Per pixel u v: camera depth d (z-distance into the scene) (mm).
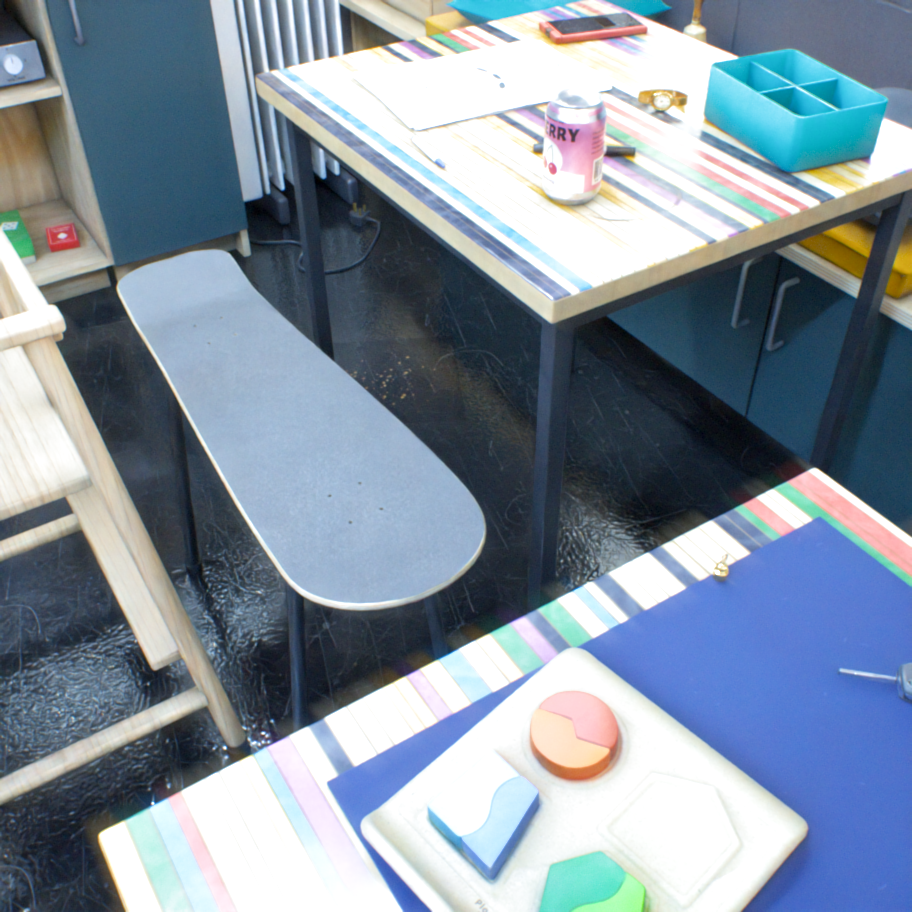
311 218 1581
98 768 1443
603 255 1059
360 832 573
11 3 2195
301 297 2379
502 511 1829
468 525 1174
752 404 1892
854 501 776
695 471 1904
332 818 583
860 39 1910
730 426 2003
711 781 572
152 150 2225
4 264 1110
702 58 1483
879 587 706
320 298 1677
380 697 646
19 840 1362
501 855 537
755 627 680
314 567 1132
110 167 2196
